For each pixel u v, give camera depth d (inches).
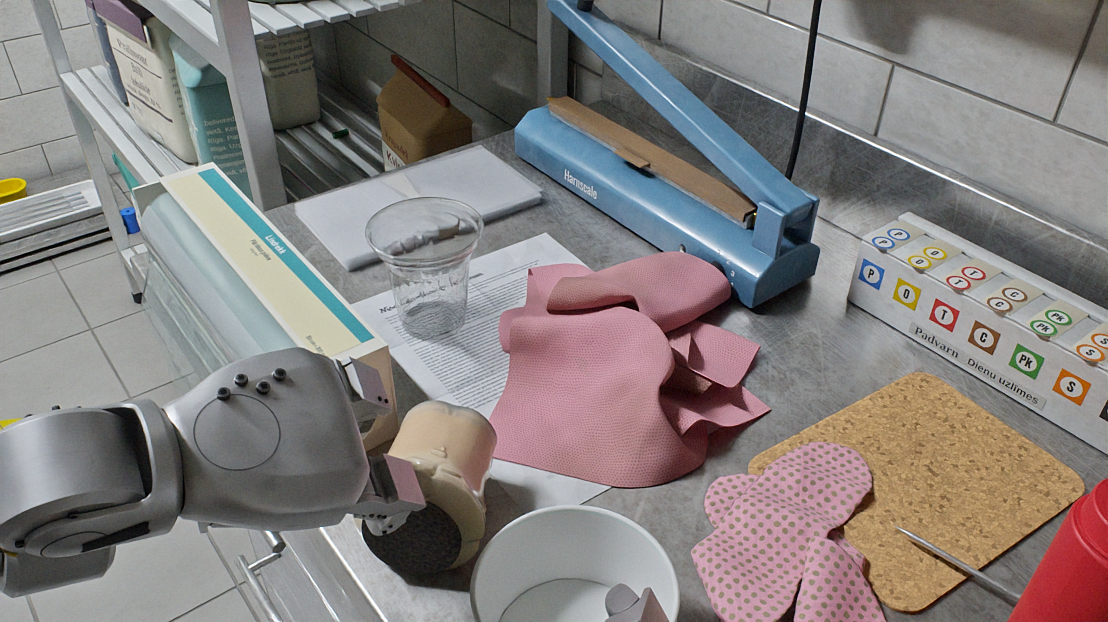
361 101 70.26
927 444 26.38
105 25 64.98
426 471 21.32
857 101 33.68
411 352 29.58
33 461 13.96
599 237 35.13
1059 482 25.27
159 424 15.07
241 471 15.57
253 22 37.77
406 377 28.66
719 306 31.72
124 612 61.27
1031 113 28.64
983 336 28.08
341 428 16.92
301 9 39.03
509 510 24.48
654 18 40.70
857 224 35.00
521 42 49.80
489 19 51.58
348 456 16.69
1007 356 27.67
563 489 25.04
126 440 15.16
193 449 15.41
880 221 34.07
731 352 29.27
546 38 44.99
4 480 13.92
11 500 13.77
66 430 14.32
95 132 104.53
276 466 15.90
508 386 28.19
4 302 88.25
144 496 15.04
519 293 32.17
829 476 24.95
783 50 35.56
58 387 78.76
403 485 18.25
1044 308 27.37
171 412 15.73
